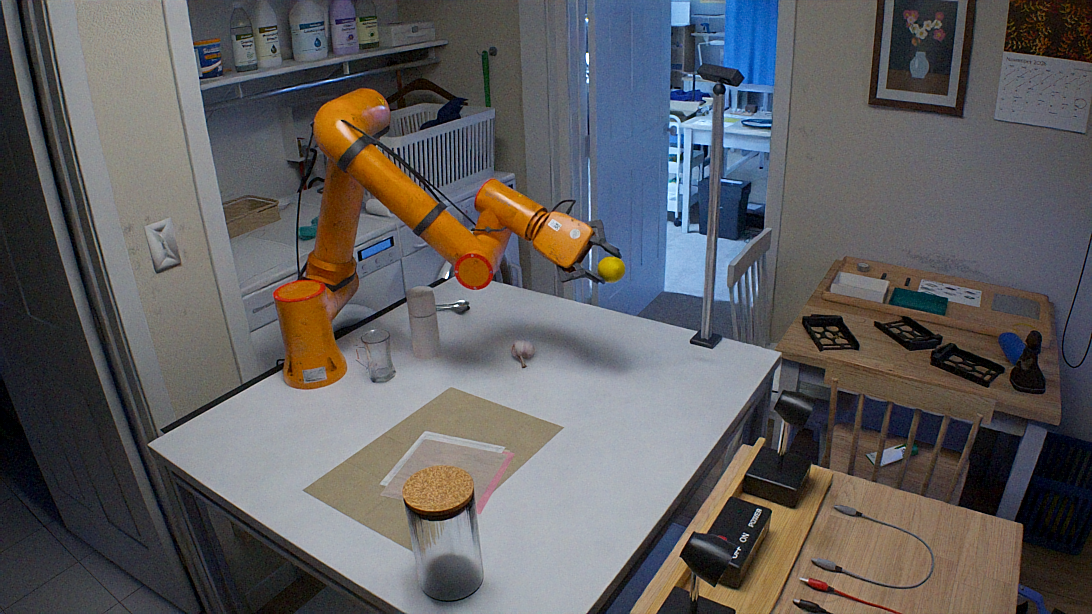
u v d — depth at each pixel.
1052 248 2.089
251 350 1.869
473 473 1.296
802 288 2.631
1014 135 2.035
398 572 1.083
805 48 2.294
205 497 1.334
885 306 2.097
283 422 1.465
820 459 2.232
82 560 2.216
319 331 1.559
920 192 2.266
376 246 2.332
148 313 1.603
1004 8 1.912
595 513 1.197
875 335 1.984
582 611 1.006
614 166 3.212
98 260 1.476
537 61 2.795
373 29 2.807
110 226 1.464
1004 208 2.132
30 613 1.982
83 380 1.699
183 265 1.660
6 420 2.987
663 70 3.484
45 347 1.756
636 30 3.144
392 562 1.103
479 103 3.113
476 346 1.744
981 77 2.027
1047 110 1.944
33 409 2.014
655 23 3.307
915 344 1.887
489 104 3.009
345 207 1.571
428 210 1.417
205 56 2.206
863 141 2.308
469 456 1.343
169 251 1.614
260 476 1.302
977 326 1.961
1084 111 1.883
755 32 4.966
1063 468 2.306
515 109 3.023
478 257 1.429
